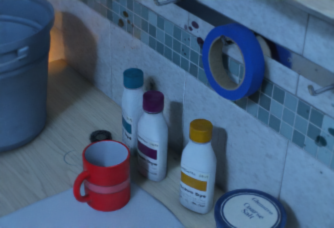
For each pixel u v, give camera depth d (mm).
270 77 932
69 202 1080
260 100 967
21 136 1197
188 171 1032
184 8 1046
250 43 893
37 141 1229
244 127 1021
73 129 1267
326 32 816
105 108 1336
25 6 1248
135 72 1130
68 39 1468
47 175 1142
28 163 1170
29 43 1080
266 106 960
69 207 1070
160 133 1077
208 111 1091
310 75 856
